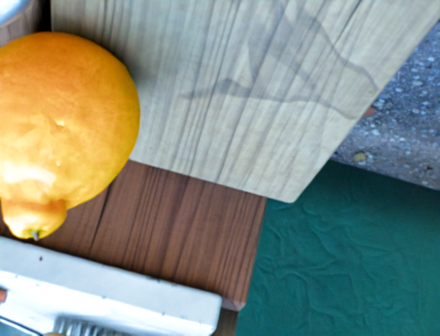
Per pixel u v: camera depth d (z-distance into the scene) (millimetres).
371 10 248
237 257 501
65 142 271
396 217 1874
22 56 277
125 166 512
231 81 309
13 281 462
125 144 289
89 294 460
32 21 300
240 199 518
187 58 300
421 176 2100
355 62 277
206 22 275
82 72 275
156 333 508
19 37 294
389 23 252
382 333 1757
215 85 314
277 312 1731
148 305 464
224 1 261
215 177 400
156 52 301
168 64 307
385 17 249
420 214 1888
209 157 379
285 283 1761
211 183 519
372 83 287
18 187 278
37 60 274
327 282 1781
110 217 497
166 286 470
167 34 288
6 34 313
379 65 275
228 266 498
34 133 268
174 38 289
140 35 292
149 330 504
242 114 332
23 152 270
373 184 1896
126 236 494
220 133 353
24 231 284
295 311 1740
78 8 284
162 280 473
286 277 1767
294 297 1752
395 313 1780
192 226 504
